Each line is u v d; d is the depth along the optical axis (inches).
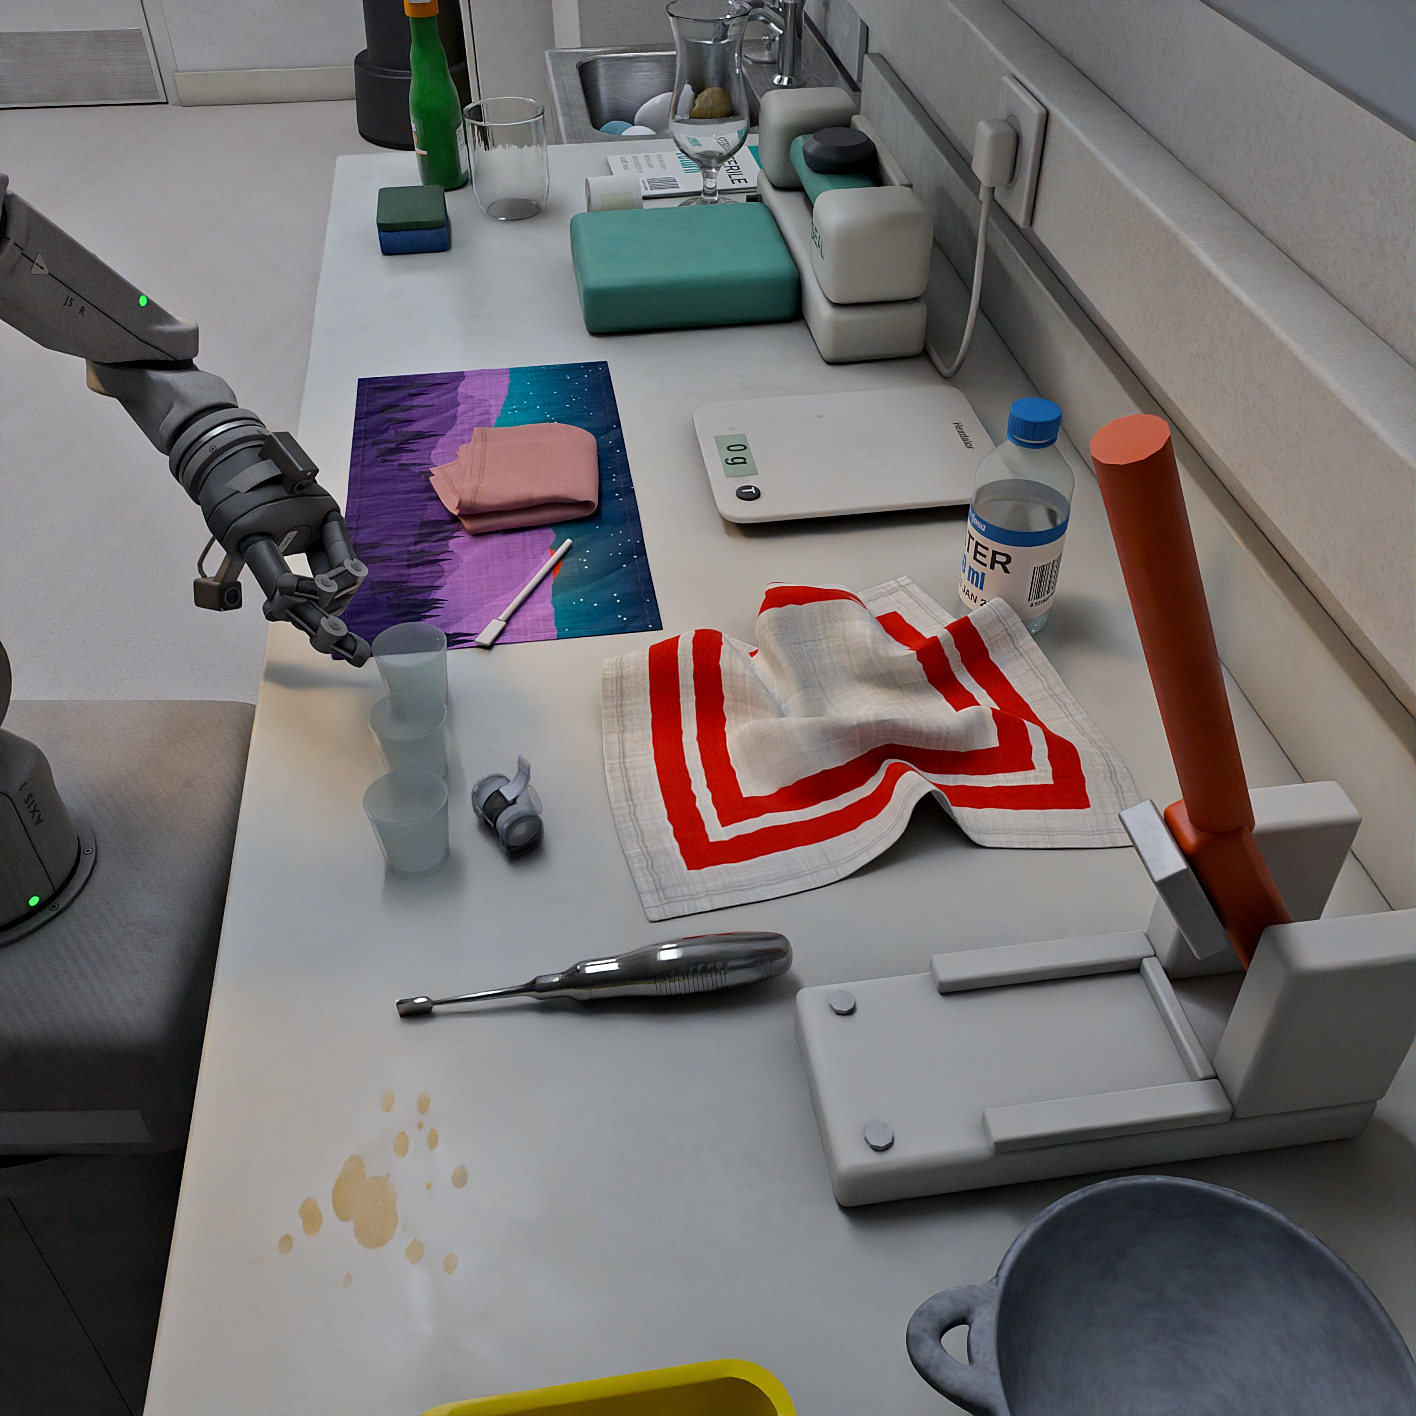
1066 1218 21.10
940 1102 23.83
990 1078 24.19
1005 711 33.25
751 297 48.23
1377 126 27.84
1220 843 21.00
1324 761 30.47
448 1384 21.50
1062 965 25.58
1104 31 39.63
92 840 32.86
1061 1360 20.93
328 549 31.65
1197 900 21.40
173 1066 30.79
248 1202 23.79
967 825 30.31
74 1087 30.47
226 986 27.24
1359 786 29.24
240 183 155.24
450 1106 25.17
